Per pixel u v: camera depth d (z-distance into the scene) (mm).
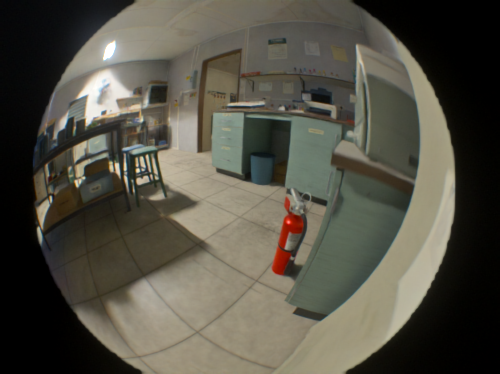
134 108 2700
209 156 2881
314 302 374
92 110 1681
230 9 930
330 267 319
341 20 496
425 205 62
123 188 973
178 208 1206
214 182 1746
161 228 947
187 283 593
